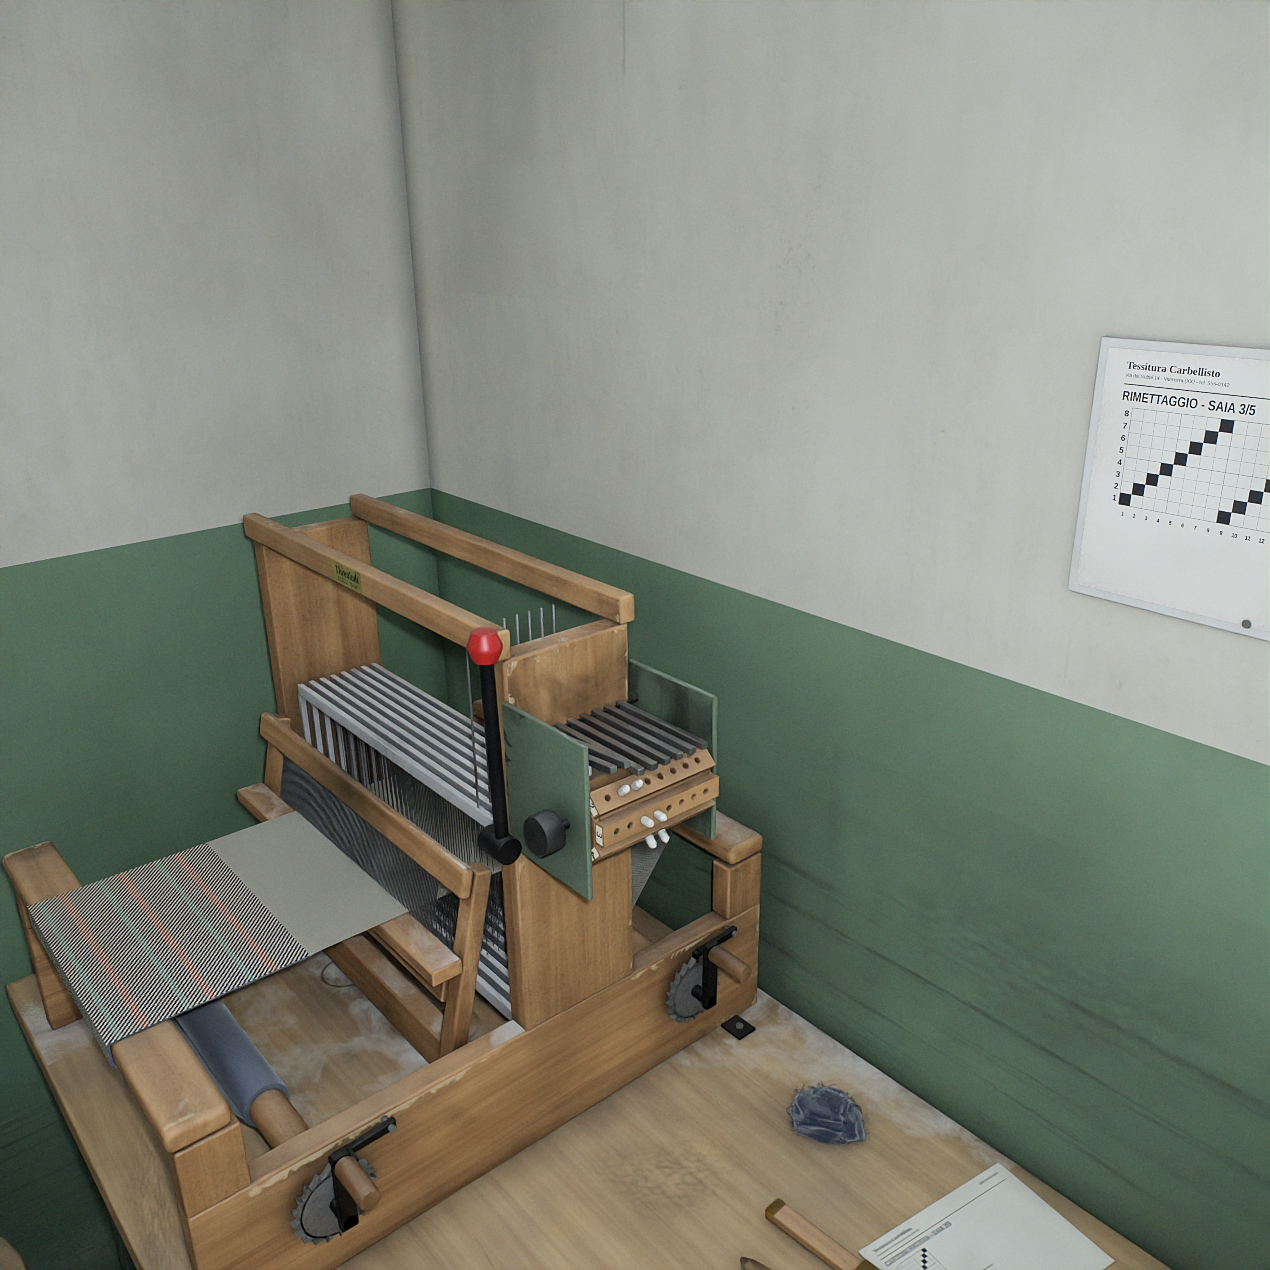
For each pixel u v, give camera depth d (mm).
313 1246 1099
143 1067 1035
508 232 1550
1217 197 848
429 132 1639
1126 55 873
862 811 1296
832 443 1196
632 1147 1267
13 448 1472
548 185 1458
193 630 1697
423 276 1749
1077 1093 1157
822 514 1232
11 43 1353
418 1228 1170
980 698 1129
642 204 1331
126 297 1511
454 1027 1197
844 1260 1111
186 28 1471
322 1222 1077
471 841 1393
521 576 1266
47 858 1375
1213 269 862
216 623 1717
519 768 1070
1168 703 977
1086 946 1104
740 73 1170
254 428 1673
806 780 1357
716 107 1206
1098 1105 1140
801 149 1134
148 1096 1002
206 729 1753
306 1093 1352
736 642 1393
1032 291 980
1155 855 1022
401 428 1832
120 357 1527
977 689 1129
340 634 1579
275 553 1483
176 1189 1000
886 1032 1357
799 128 1129
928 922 1259
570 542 1618
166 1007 1110
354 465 1795
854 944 1362
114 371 1526
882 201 1075
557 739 1004
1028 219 967
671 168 1280
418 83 1630
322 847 1385
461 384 1741
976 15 958
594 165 1380
